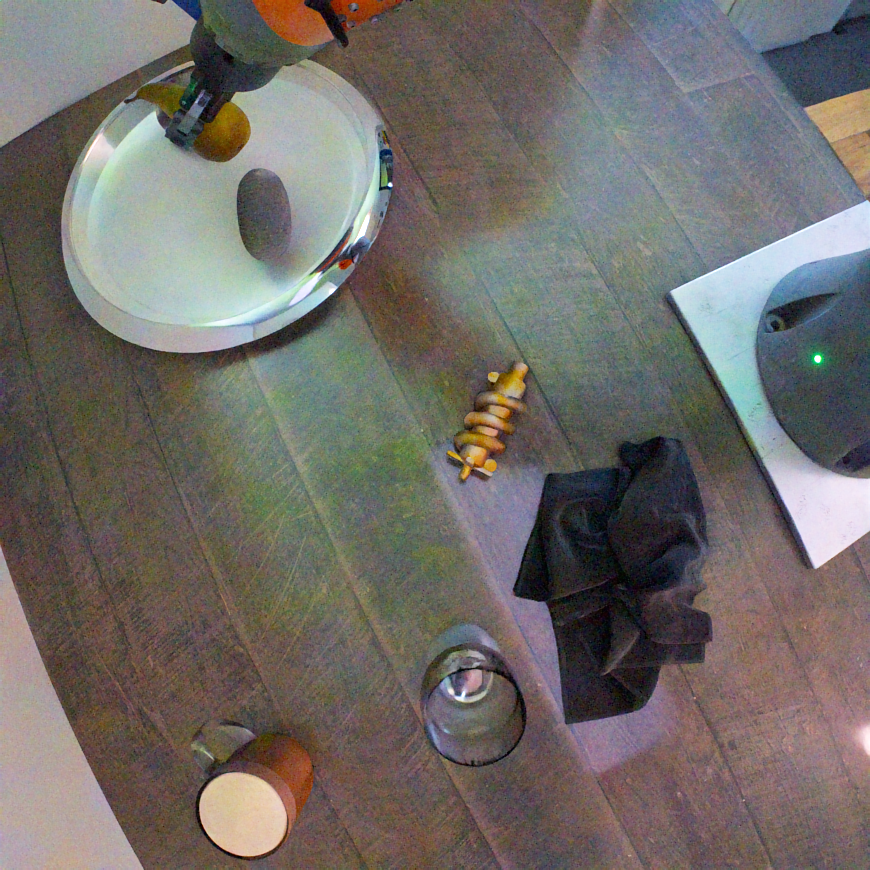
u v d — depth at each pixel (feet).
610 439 1.874
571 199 2.005
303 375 1.899
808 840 1.664
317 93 2.048
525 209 1.996
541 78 2.090
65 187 1.898
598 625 1.757
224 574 1.800
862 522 1.793
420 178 2.012
